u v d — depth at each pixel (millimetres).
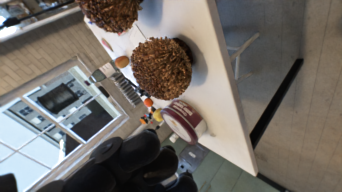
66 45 1836
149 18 325
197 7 218
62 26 1773
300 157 1243
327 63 696
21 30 1364
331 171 1102
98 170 51
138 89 699
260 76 1006
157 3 275
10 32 1333
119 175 56
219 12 916
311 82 800
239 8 817
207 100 378
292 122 1065
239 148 427
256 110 1254
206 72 305
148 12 313
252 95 1174
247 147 392
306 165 1254
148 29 358
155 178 67
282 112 1071
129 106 2581
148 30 361
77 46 1911
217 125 432
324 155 1053
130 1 232
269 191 1767
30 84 1782
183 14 247
